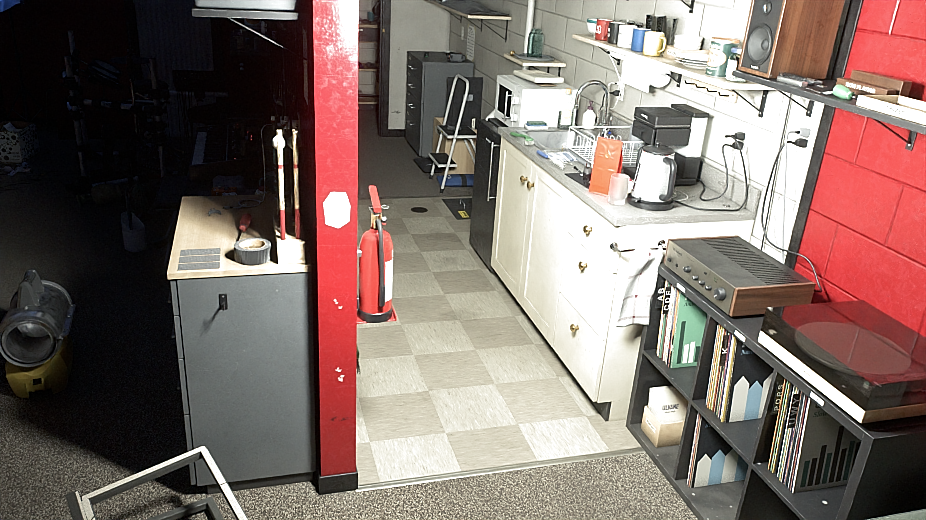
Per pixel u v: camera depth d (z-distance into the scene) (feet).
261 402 8.097
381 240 7.651
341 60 6.709
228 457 8.259
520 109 13.180
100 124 21.400
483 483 8.880
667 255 8.932
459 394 10.586
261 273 7.498
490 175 13.568
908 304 7.340
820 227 8.424
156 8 20.618
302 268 7.597
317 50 6.619
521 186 12.292
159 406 9.889
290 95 8.201
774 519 7.984
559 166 10.695
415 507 8.436
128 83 21.174
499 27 18.577
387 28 22.454
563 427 10.013
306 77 7.513
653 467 9.352
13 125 19.701
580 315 10.262
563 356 10.894
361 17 27.272
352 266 7.537
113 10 20.354
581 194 9.846
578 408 10.448
